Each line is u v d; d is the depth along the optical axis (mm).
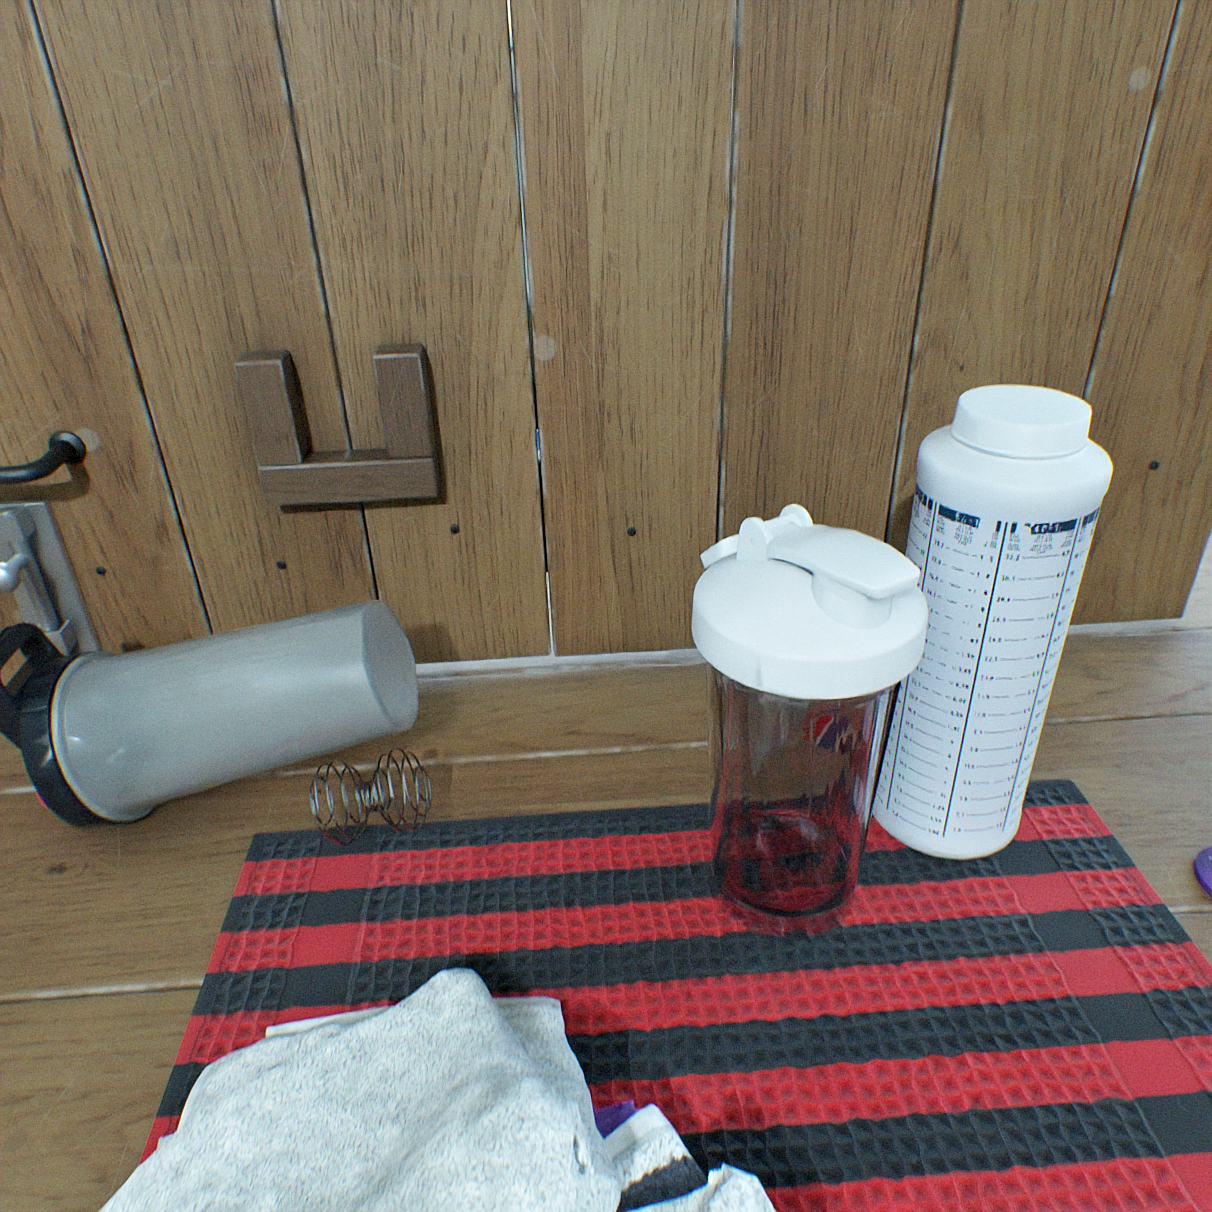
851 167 521
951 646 439
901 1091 394
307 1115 360
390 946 466
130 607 631
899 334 570
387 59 481
